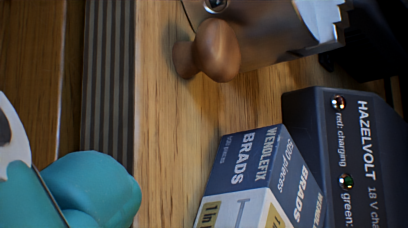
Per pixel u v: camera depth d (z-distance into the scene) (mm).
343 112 407
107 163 149
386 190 400
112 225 140
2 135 62
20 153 65
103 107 289
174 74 311
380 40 491
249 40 331
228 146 329
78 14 329
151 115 288
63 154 300
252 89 383
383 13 478
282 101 416
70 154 151
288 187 312
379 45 499
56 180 136
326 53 502
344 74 545
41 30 325
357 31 474
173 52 312
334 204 384
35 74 318
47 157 299
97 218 135
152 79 294
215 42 297
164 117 296
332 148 396
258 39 329
